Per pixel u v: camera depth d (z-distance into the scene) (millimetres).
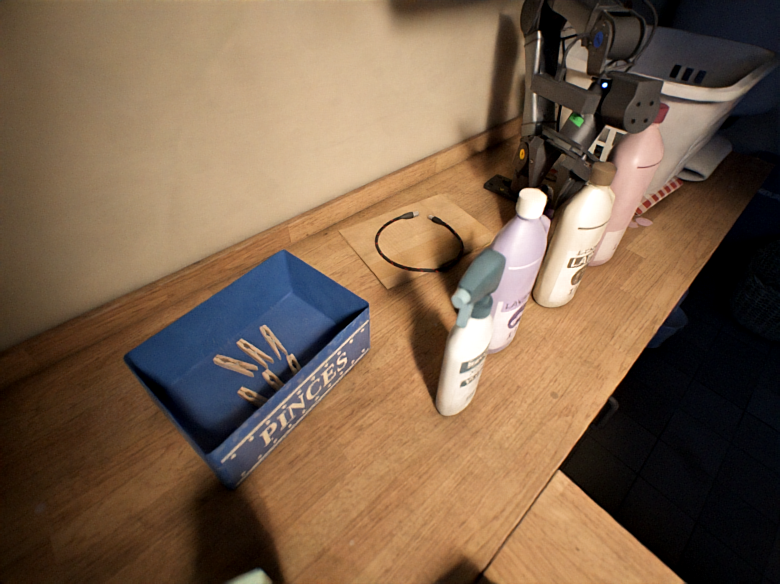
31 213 502
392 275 750
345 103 753
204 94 573
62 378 583
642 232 868
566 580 416
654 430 1512
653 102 577
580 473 1393
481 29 908
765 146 2253
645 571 422
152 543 435
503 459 507
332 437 525
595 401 568
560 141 675
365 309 555
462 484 484
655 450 1456
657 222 897
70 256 558
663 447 1464
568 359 621
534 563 426
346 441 522
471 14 862
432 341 643
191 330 565
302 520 453
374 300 708
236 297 610
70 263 563
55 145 485
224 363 590
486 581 414
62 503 462
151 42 499
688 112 760
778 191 2052
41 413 543
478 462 504
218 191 665
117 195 561
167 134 566
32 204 499
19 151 464
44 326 581
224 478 448
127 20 472
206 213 670
